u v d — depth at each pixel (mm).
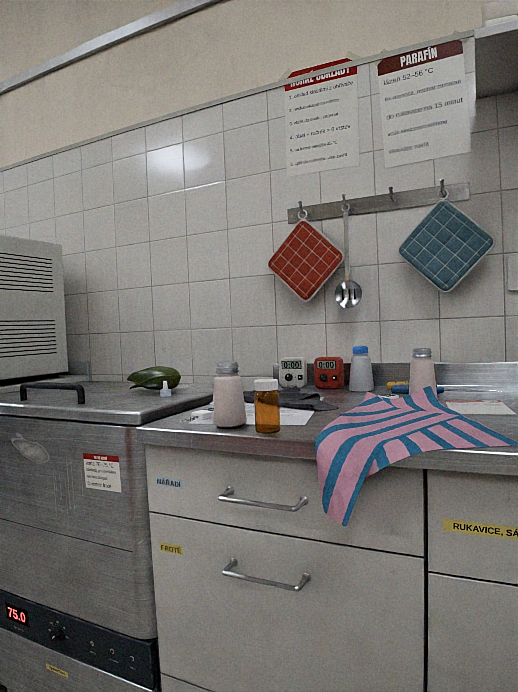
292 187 1298
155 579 829
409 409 845
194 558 787
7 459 1077
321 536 682
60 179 1696
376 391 1106
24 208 1792
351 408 897
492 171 1074
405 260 1125
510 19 850
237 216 1379
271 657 731
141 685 938
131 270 1569
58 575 1023
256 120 1334
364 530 652
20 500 1065
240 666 759
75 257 1682
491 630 583
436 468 587
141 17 1496
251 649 747
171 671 827
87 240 1651
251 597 741
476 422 709
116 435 917
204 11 1389
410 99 1143
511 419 730
